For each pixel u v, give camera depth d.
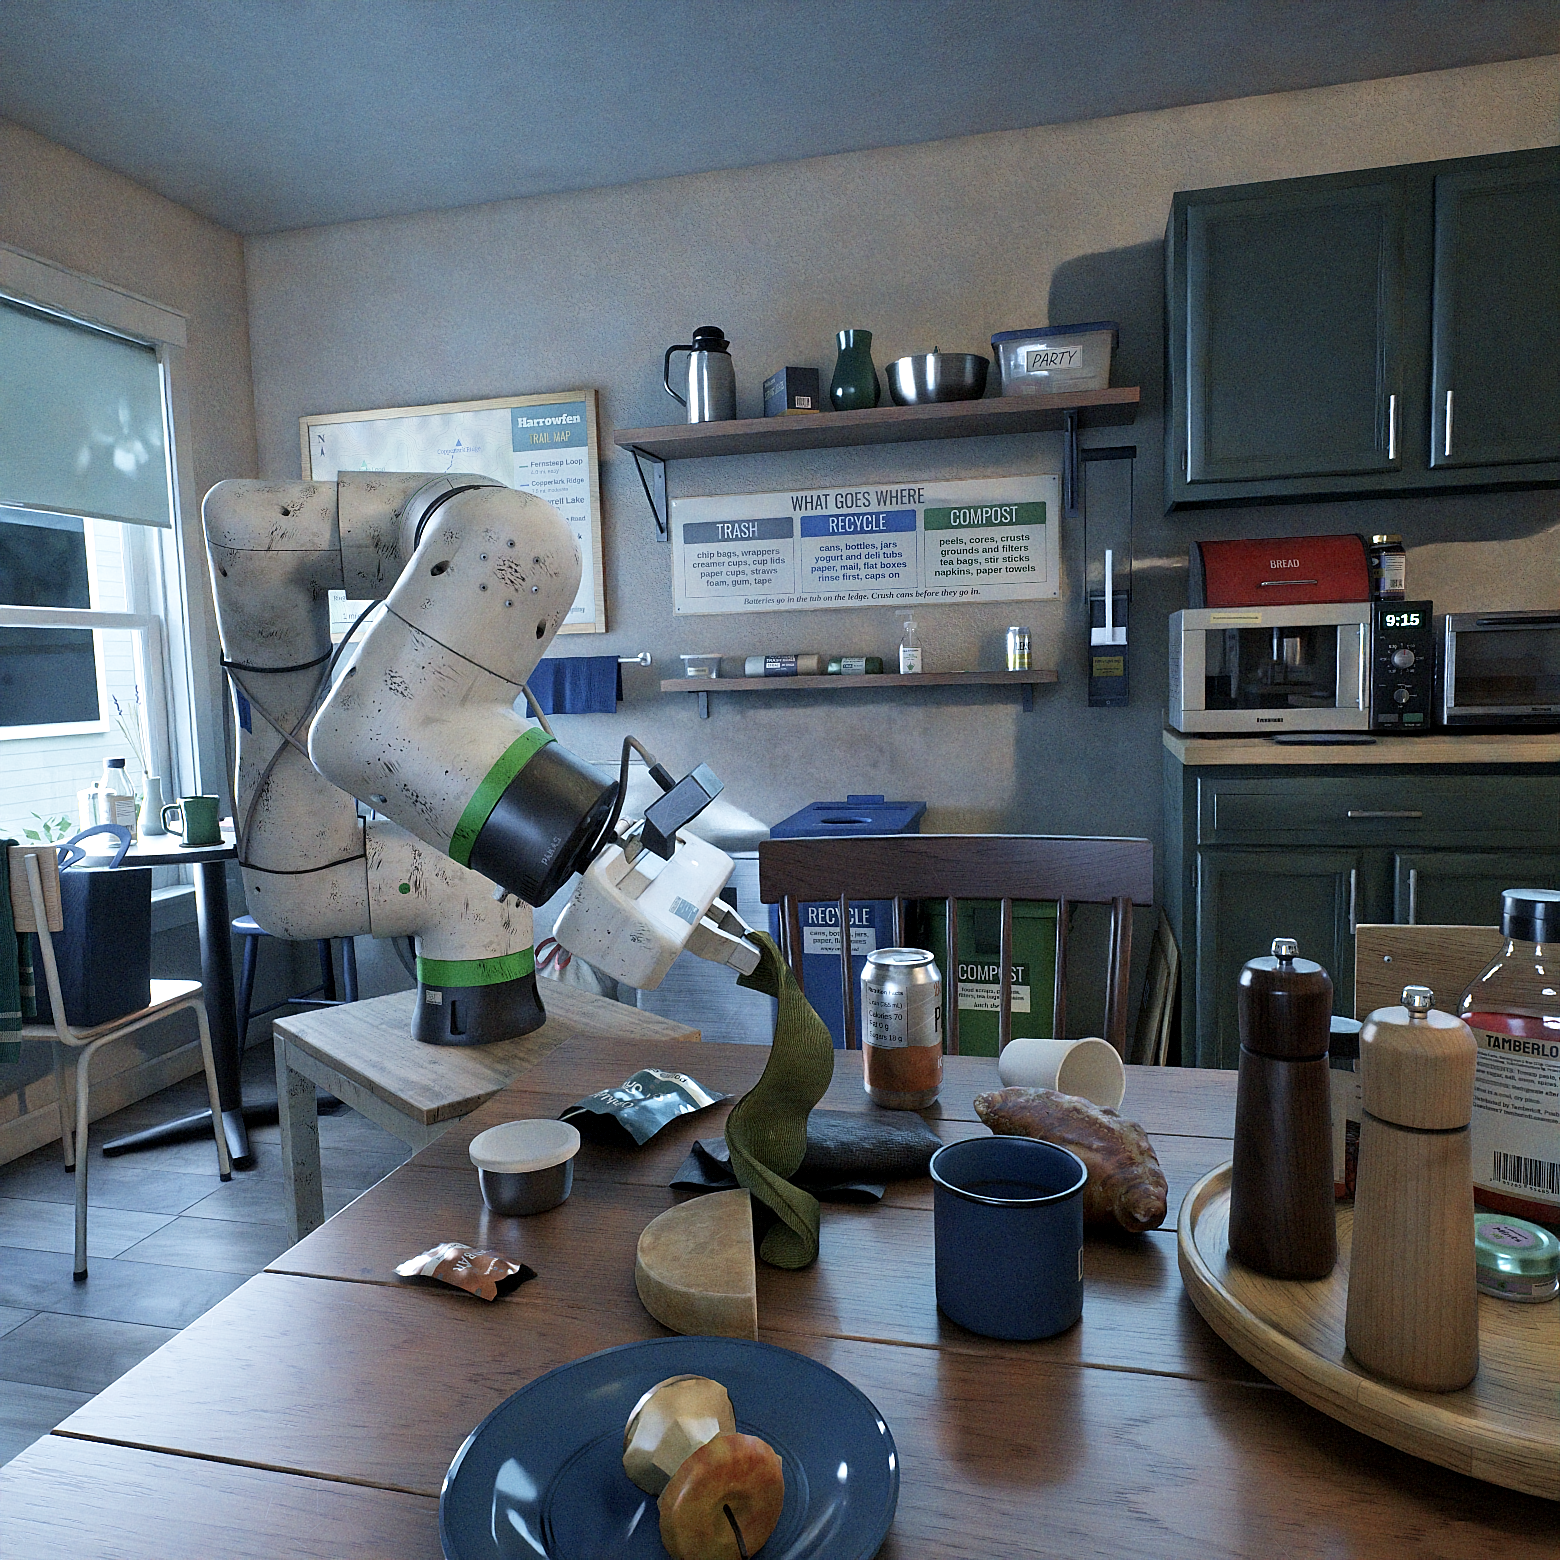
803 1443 0.534
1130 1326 0.634
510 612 0.737
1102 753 3.061
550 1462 0.527
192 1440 0.562
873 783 3.218
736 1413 0.560
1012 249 2.995
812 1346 0.624
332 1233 0.767
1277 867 2.421
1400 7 2.452
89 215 2.980
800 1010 0.771
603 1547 0.478
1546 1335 0.569
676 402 3.251
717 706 3.307
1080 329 2.738
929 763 3.175
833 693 3.221
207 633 3.378
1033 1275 0.616
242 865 1.240
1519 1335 0.569
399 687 0.730
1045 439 3.020
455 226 3.360
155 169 3.051
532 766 0.743
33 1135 2.794
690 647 3.310
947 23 2.463
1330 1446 0.534
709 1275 0.643
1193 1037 2.515
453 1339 0.641
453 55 2.532
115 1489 0.529
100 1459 0.550
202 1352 0.635
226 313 3.461
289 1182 1.440
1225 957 2.473
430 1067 1.246
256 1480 0.532
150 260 3.176
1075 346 2.760
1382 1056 0.529
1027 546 3.049
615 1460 0.530
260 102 2.713
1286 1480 0.513
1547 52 2.657
